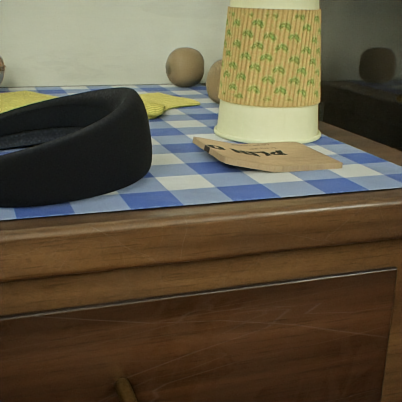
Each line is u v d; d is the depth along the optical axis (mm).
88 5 817
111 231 350
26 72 816
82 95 479
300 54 516
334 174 450
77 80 840
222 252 376
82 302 373
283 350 426
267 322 415
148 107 609
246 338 414
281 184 423
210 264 393
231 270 399
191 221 364
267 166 446
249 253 383
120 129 381
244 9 514
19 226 340
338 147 529
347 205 396
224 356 412
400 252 438
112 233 350
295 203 390
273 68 514
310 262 416
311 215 388
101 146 370
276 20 506
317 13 523
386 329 450
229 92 536
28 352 368
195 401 415
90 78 844
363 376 456
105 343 382
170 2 849
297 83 520
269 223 380
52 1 802
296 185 422
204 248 371
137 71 861
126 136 385
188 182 422
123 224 352
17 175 352
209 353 408
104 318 377
